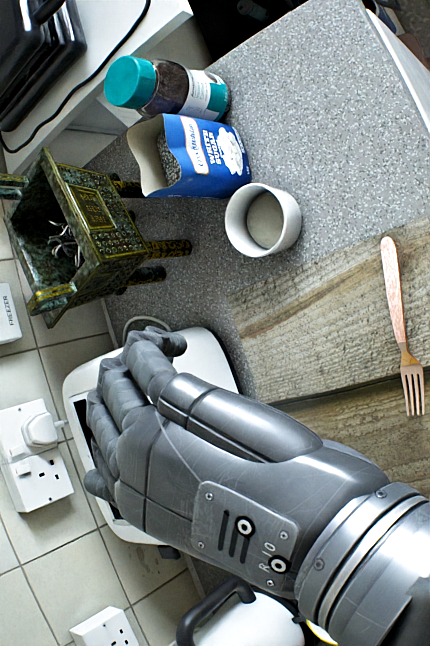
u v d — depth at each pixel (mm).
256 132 619
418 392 536
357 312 573
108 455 209
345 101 535
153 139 592
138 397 206
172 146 529
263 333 663
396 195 521
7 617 576
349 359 590
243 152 622
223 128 603
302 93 567
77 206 582
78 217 556
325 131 559
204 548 177
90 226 582
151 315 795
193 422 178
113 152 793
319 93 553
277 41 571
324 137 561
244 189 595
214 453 174
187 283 736
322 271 593
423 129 487
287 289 628
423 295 519
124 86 525
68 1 574
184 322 752
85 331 824
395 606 116
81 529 713
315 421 633
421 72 676
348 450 169
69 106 649
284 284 630
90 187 626
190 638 578
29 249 649
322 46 535
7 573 603
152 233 764
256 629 635
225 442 173
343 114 540
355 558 134
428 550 123
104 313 863
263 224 617
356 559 134
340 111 541
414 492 154
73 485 728
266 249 633
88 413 243
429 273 510
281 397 661
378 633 116
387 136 513
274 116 598
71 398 641
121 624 665
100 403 238
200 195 612
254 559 163
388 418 568
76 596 667
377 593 121
